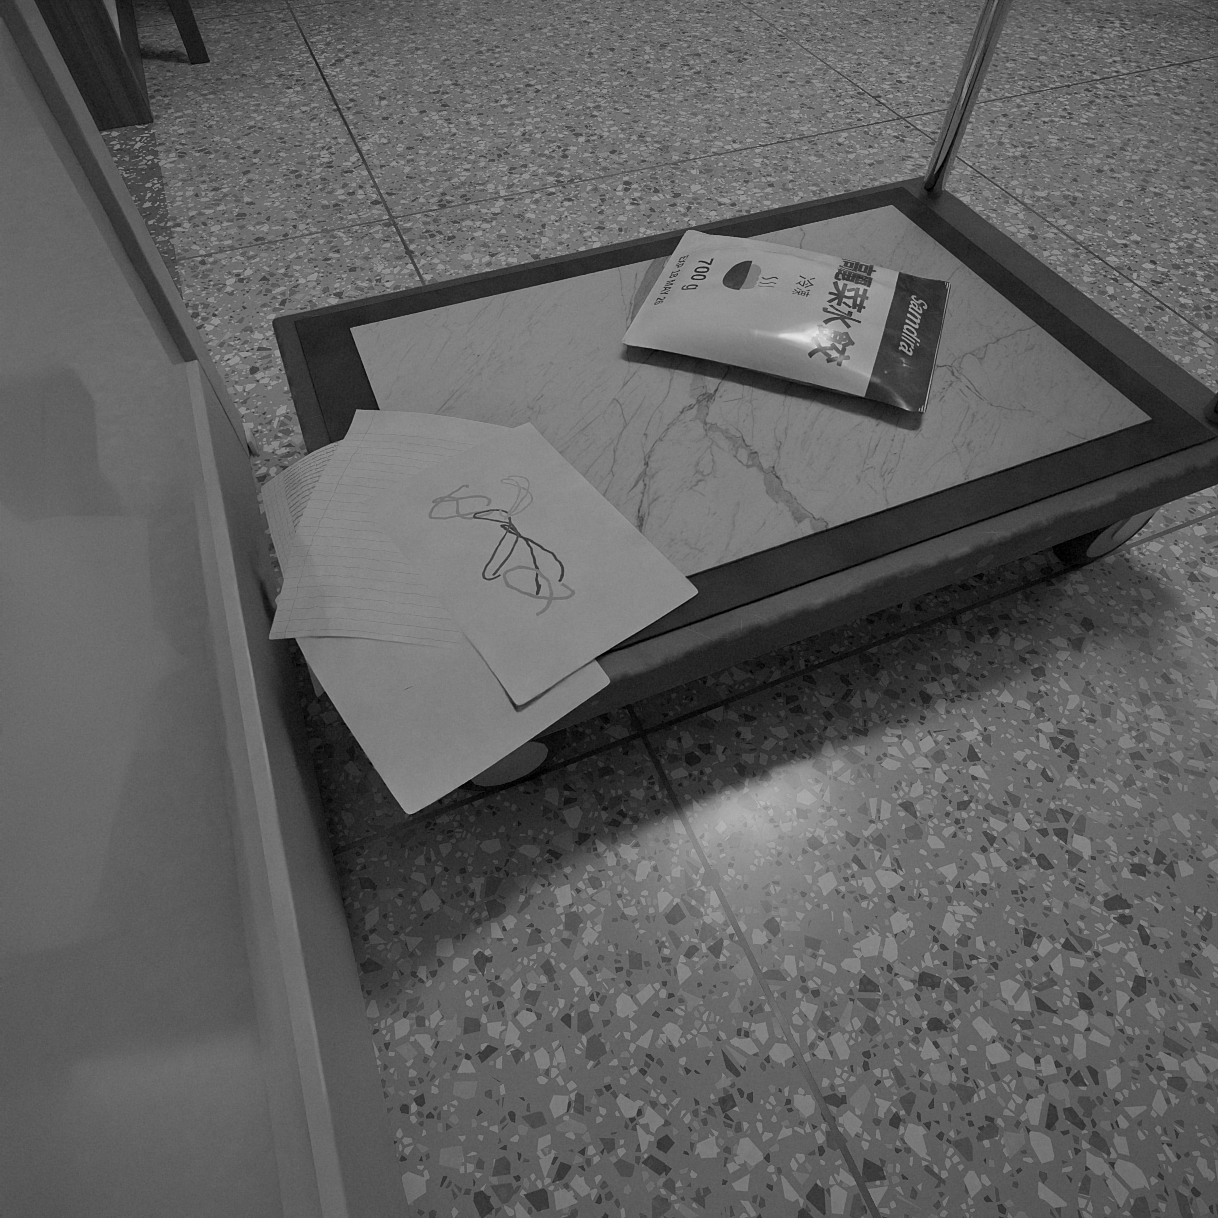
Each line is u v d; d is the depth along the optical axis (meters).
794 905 0.575
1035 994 0.542
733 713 0.667
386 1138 0.465
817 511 0.573
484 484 0.578
